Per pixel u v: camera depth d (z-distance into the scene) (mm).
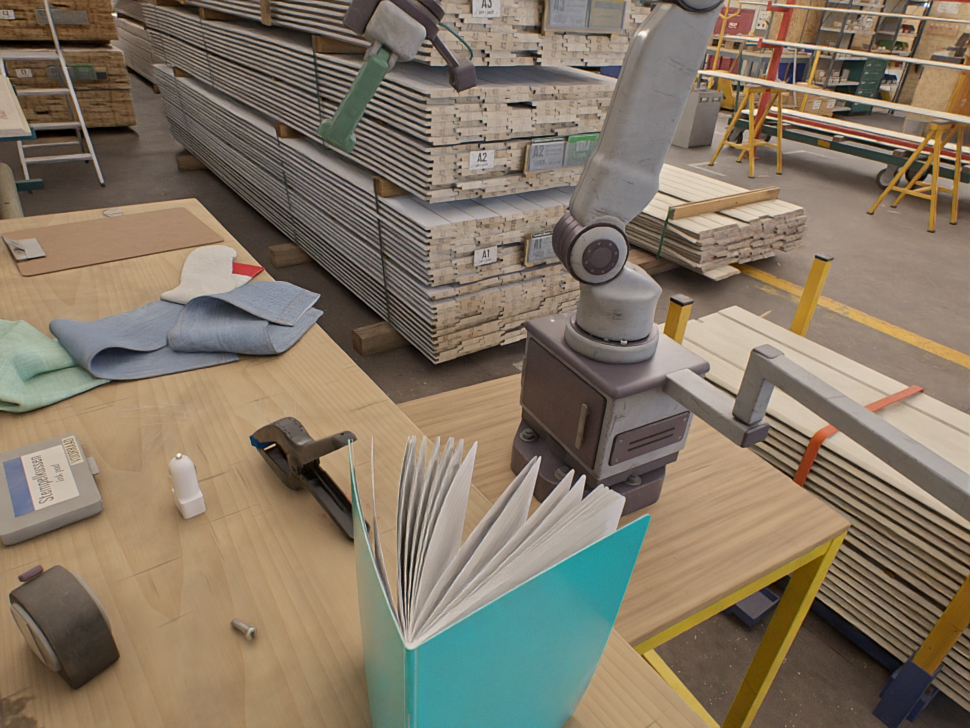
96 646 441
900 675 1345
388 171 2280
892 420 1584
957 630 1229
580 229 734
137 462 649
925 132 8126
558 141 2267
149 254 1101
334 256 2954
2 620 485
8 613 490
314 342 883
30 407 699
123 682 451
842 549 1474
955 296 3644
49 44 5358
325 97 2568
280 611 511
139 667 461
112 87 5373
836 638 1593
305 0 2406
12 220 1199
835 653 1555
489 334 2530
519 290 2520
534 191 2566
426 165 2049
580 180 747
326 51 2455
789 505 924
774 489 952
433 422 1037
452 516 368
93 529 569
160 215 1267
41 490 581
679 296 1607
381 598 287
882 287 3681
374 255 2571
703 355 1758
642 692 472
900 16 5035
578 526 323
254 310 910
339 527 579
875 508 1399
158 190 4287
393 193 2350
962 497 501
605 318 793
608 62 2264
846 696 1458
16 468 603
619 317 787
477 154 2117
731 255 3454
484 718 331
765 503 924
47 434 676
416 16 576
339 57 2388
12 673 450
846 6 8983
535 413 925
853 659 1543
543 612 316
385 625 289
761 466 998
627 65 678
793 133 6224
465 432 1020
